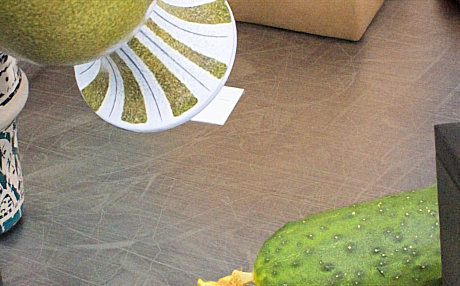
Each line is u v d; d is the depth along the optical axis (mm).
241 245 504
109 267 497
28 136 592
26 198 545
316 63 636
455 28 659
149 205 534
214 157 564
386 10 684
